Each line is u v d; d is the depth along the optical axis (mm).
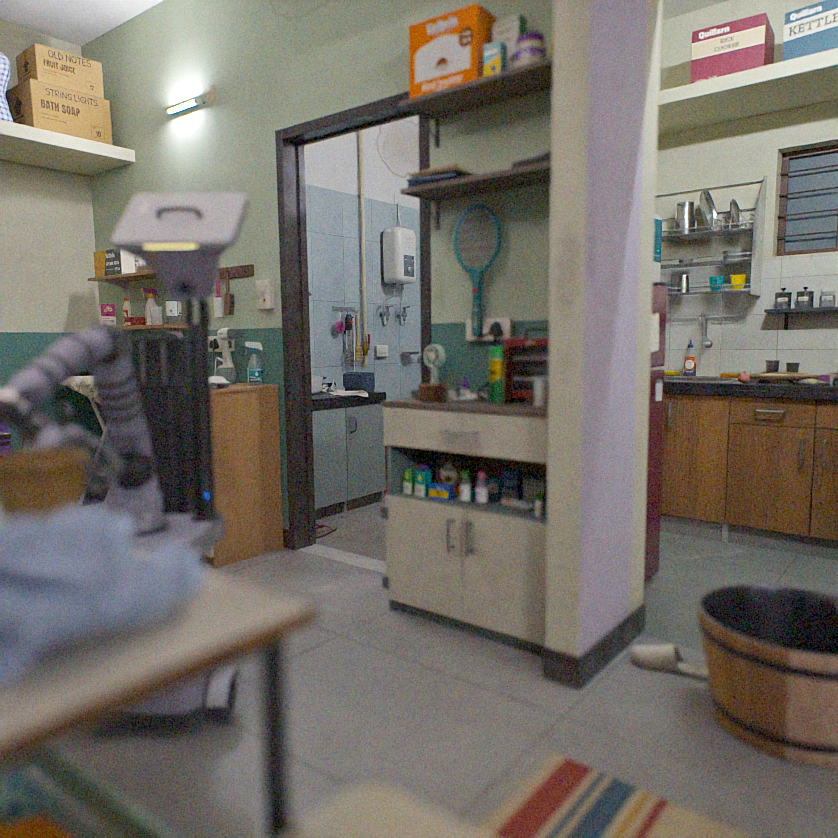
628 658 2329
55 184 4323
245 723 1962
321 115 3156
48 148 3850
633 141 2205
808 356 3811
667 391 3693
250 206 3529
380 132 5011
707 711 2001
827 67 3187
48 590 751
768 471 3445
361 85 2991
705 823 1543
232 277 3653
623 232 2191
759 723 1788
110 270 4164
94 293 4553
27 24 4096
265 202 3454
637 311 2328
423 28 2556
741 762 1765
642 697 2079
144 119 4041
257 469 3442
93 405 4040
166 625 843
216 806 1618
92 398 3708
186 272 1797
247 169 3515
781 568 3213
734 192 3963
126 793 1671
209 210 1819
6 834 1025
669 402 3716
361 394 4327
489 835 1509
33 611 713
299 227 3441
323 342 4696
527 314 2593
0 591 732
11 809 1382
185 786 1692
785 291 3850
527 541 2297
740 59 3448
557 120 2001
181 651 772
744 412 3487
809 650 2079
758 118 3853
